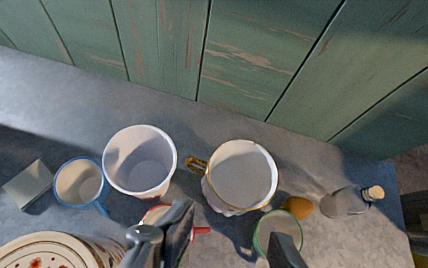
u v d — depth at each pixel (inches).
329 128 13.81
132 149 11.05
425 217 12.96
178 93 15.16
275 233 4.95
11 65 14.83
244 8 8.78
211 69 12.39
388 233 12.54
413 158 57.38
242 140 10.21
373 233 12.43
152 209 9.67
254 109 14.40
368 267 11.49
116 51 13.08
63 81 14.73
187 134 14.03
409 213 17.03
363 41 8.41
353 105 11.52
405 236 12.58
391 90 9.95
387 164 14.90
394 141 12.97
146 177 12.18
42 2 11.13
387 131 12.41
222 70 12.23
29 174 11.31
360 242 12.09
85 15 11.17
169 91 15.23
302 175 13.69
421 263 23.96
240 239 11.51
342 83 10.52
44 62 15.31
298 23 8.65
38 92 14.08
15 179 11.09
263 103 13.64
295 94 12.19
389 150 13.87
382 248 12.08
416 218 16.58
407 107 10.51
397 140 12.81
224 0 8.71
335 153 14.76
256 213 12.27
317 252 11.58
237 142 10.30
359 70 9.59
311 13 8.13
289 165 13.91
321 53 9.50
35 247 5.96
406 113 10.85
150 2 9.63
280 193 12.98
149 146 11.29
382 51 8.51
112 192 11.81
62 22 12.03
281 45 9.80
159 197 11.75
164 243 3.76
